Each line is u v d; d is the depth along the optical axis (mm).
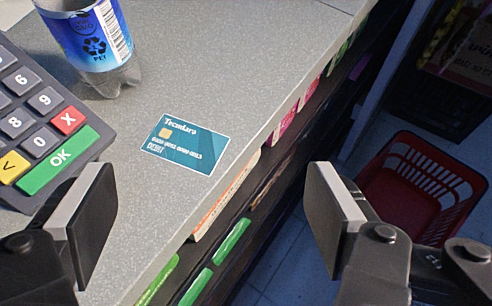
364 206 109
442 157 1234
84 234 98
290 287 1229
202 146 386
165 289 513
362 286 68
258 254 1213
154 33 474
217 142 389
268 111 412
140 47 461
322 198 113
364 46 757
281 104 417
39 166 249
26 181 245
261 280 1239
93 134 267
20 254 80
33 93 260
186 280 519
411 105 1621
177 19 488
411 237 1315
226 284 956
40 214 100
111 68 377
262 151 628
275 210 1060
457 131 1551
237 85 431
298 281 1238
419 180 1434
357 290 67
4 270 76
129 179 367
